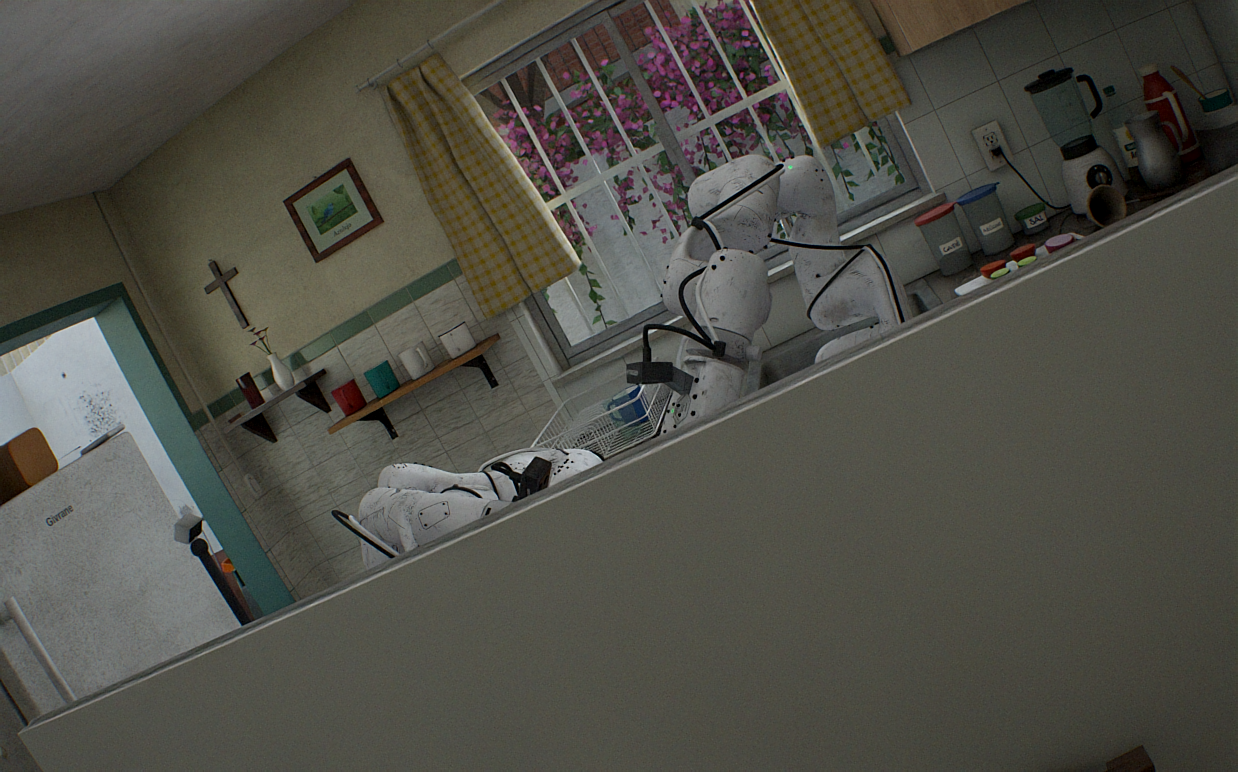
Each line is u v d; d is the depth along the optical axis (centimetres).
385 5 265.8
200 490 300.8
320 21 266.4
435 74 263.3
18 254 245.0
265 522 310.5
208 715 86.2
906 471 69.0
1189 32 231.4
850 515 70.6
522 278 284.5
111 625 156.4
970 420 67.2
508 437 300.1
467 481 167.7
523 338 289.6
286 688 83.4
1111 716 72.5
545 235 276.0
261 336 303.2
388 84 266.1
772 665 75.2
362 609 79.3
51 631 142.4
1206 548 67.1
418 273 289.0
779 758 77.8
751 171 139.7
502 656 78.6
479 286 281.3
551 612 76.6
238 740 86.5
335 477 313.8
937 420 67.5
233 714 85.5
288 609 83.6
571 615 76.5
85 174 264.5
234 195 290.2
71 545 155.0
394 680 81.1
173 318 306.4
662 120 271.2
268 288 297.9
